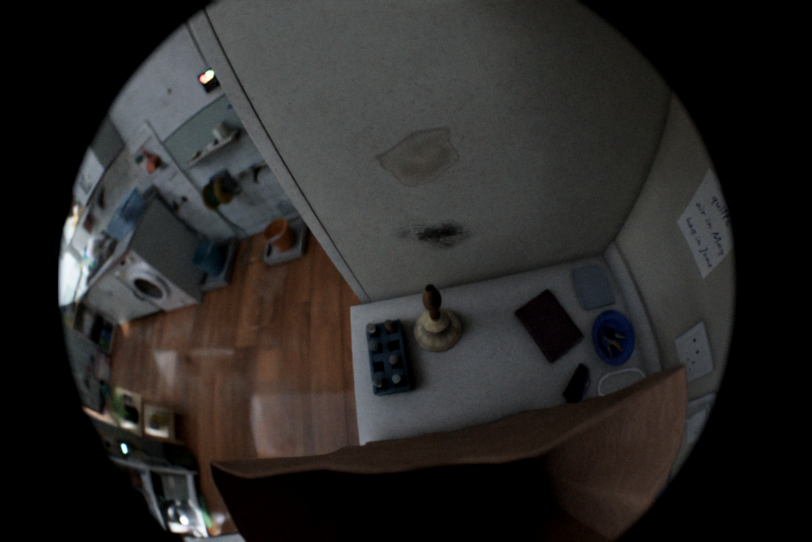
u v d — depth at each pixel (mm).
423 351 462
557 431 87
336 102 198
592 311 420
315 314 1557
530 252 440
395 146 249
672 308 263
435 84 191
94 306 1672
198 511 878
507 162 273
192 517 789
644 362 336
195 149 1241
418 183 295
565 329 404
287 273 1762
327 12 116
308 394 1323
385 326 444
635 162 250
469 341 453
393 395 433
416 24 136
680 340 232
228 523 909
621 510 76
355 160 259
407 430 399
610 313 391
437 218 349
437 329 419
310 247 1831
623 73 134
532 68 167
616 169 268
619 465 98
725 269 122
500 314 464
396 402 426
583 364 380
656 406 84
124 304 1645
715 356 138
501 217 357
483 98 203
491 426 288
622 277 406
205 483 1075
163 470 819
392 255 409
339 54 156
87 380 1360
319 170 263
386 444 277
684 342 222
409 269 447
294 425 1245
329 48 149
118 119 676
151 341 1802
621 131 210
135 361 1742
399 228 359
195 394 1436
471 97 203
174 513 706
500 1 106
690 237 197
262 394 1365
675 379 72
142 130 891
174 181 1373
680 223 216
